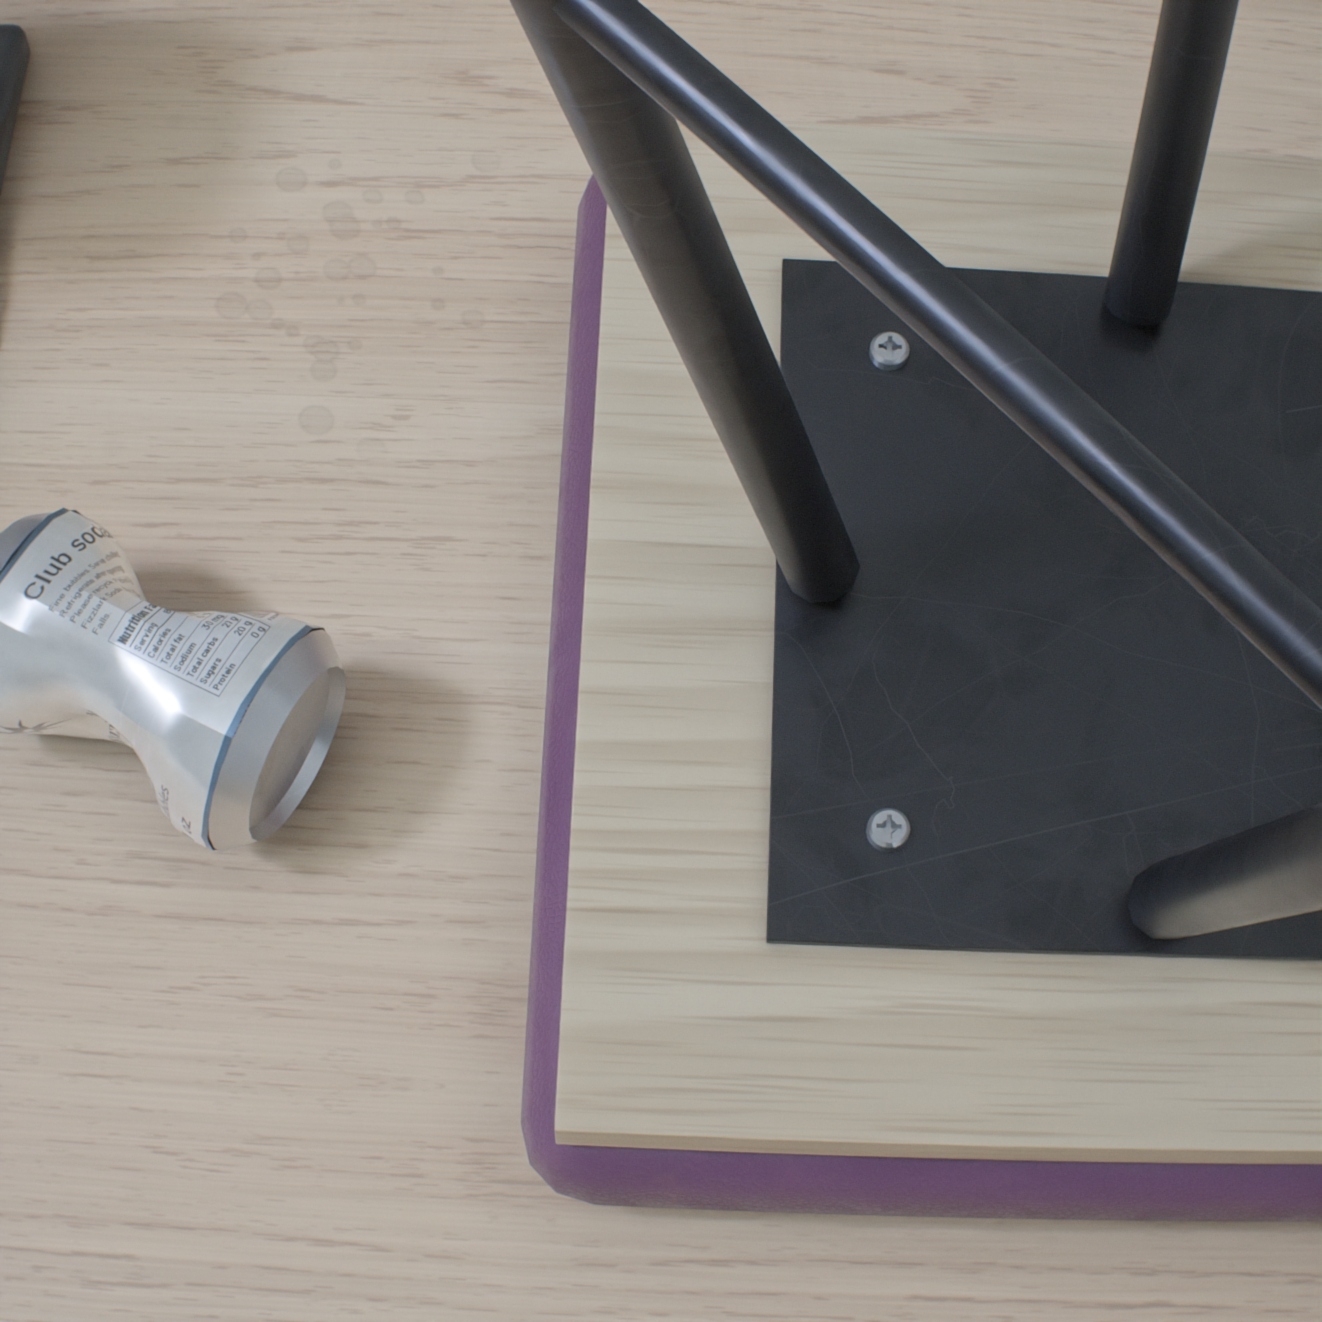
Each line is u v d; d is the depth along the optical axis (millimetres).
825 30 825
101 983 690
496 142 804
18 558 669
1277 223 727
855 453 688
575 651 689
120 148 802
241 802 660
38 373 767
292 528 747
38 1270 657
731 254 532
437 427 762
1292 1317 658
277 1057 683
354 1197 668
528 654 733
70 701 670
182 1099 678
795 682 661
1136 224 672
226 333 774
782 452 594
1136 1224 668
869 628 667
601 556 679
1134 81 820
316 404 764
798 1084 622
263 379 768
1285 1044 628
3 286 780
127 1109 676
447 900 702
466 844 709
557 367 771
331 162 800
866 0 831
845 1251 665
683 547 680
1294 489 687
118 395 765
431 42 820
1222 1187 635
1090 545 679
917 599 671
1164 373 701
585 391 723
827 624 668
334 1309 655
